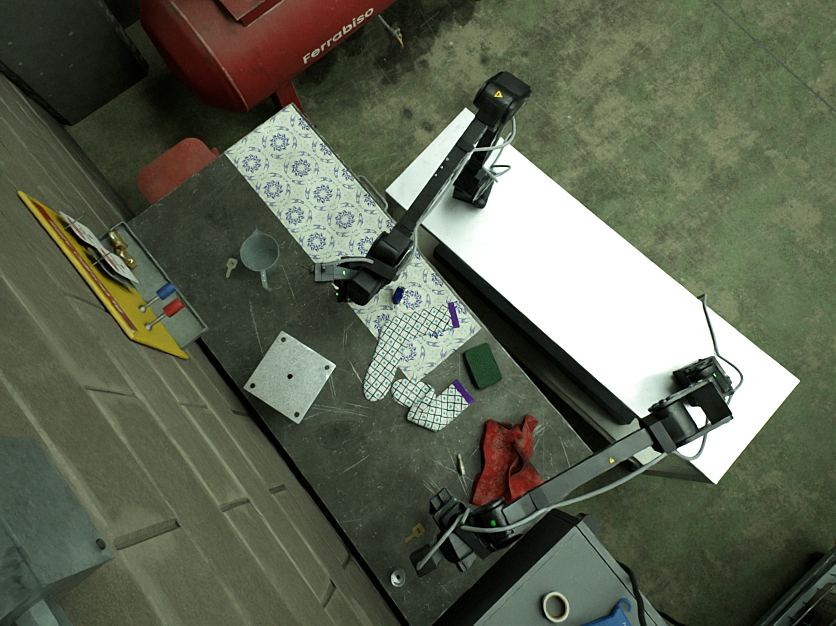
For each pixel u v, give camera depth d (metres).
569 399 2.611
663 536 2.628
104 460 0.849
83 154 2.909
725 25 3.107
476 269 2.139
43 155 2.042
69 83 2.823
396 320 1.944
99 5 2.637
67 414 0.850
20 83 2.697
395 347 1.926
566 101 3.034
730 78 3.049
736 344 2.081
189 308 1.678
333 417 1.893
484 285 2.593
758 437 2.706
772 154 2.967
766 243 2.880
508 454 1.857
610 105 3.028
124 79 3.004
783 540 2.626
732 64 3.064
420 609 1.786
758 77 3.048
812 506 2.652
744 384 2.055
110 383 1.080
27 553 0.471
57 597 0.540
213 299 1.971
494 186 2.201
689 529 2.633
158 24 2.398
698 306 2.107
